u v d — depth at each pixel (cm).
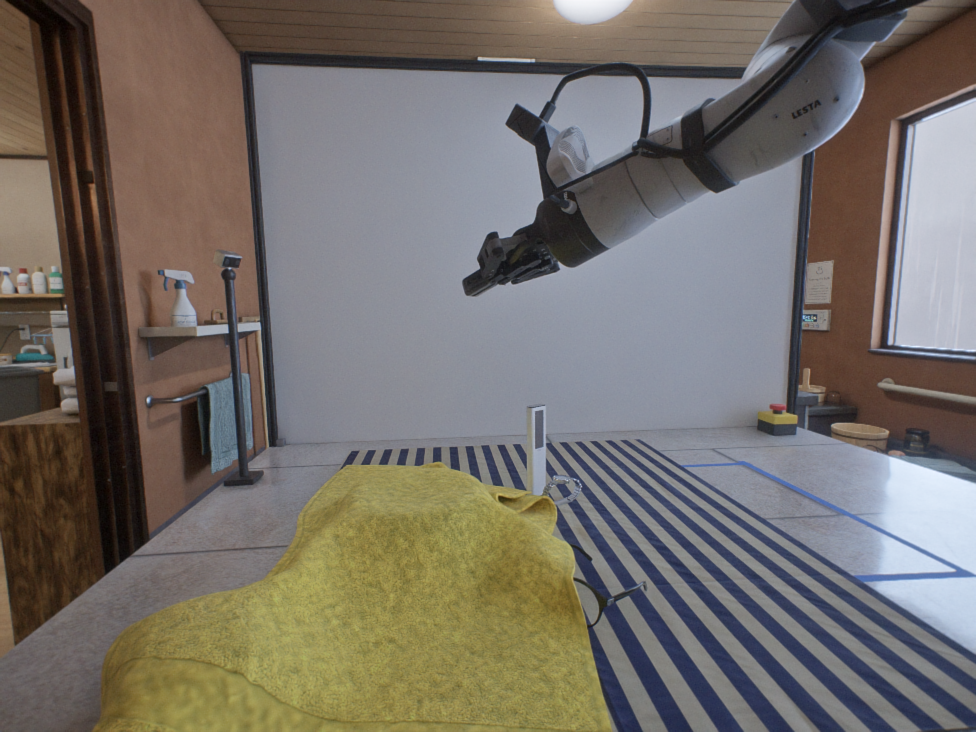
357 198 123.1
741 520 78.8
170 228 171.5
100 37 139.3
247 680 38.7
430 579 56.2
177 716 35.5
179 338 157.7
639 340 134.6
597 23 215.8
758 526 76.6
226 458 185.9
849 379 279.4
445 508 62.1
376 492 68.8
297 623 46.8
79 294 141.4
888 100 252.9
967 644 50.3
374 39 225.7
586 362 133.9
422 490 70.0
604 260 131.0
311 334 126.0
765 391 139.9
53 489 146.5
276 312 124.5
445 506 62.7
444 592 55.6
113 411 146.5
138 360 151.3
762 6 206.8
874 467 104.2
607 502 86.6
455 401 131.7
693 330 135.7
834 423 276.2
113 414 146.6
